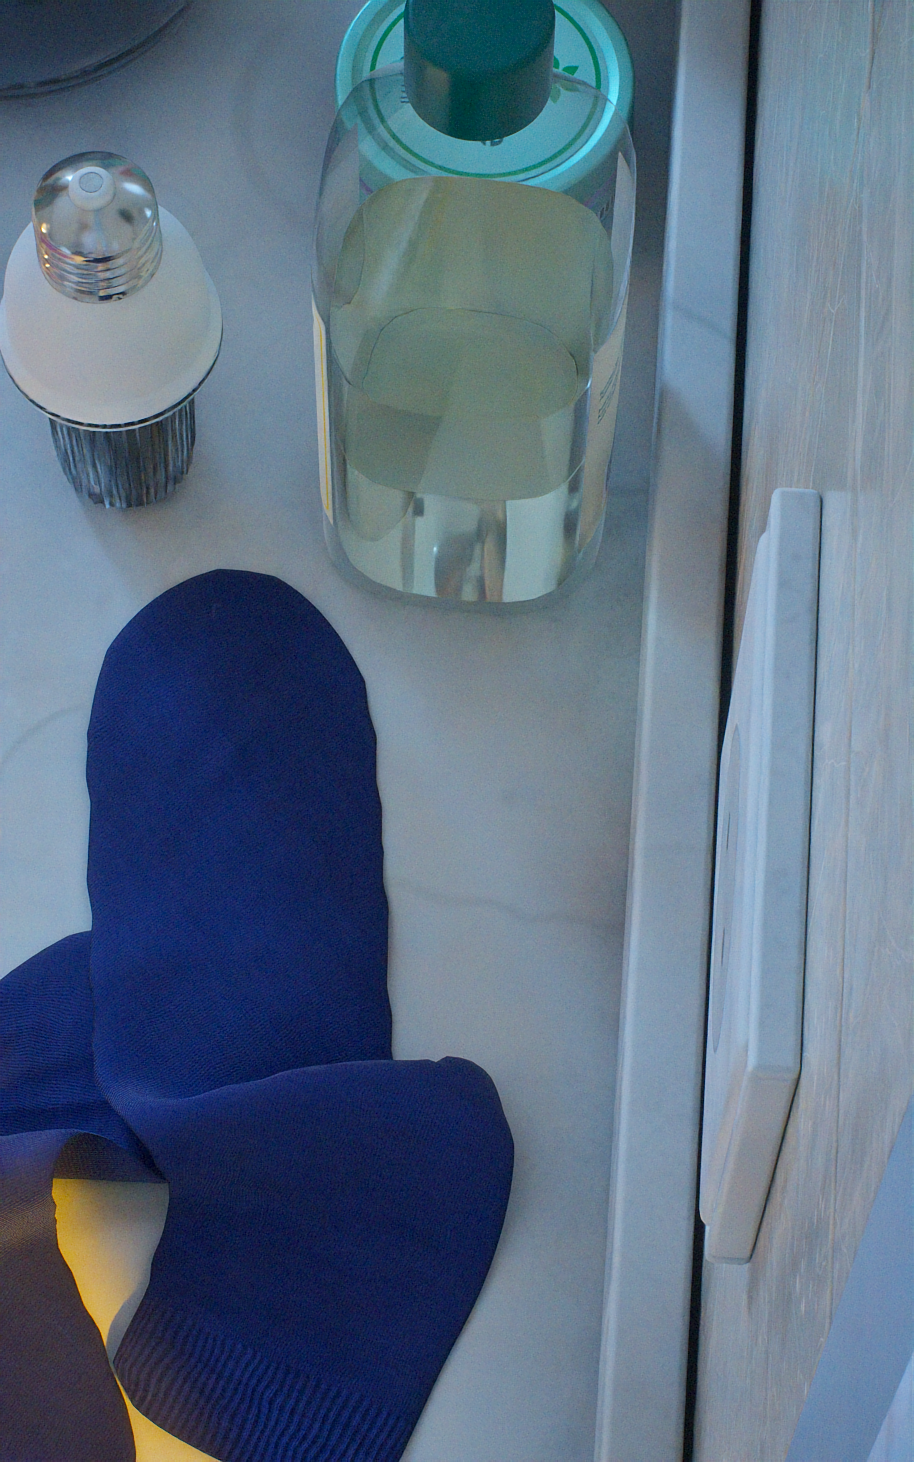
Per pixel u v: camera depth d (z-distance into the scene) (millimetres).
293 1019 857
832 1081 501
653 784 830
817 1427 485
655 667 841
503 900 873
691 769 832
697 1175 839
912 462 449
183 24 967
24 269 839
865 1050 459
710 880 823
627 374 927
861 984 470
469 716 891
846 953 495
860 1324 438
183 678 891
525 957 868
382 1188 834
